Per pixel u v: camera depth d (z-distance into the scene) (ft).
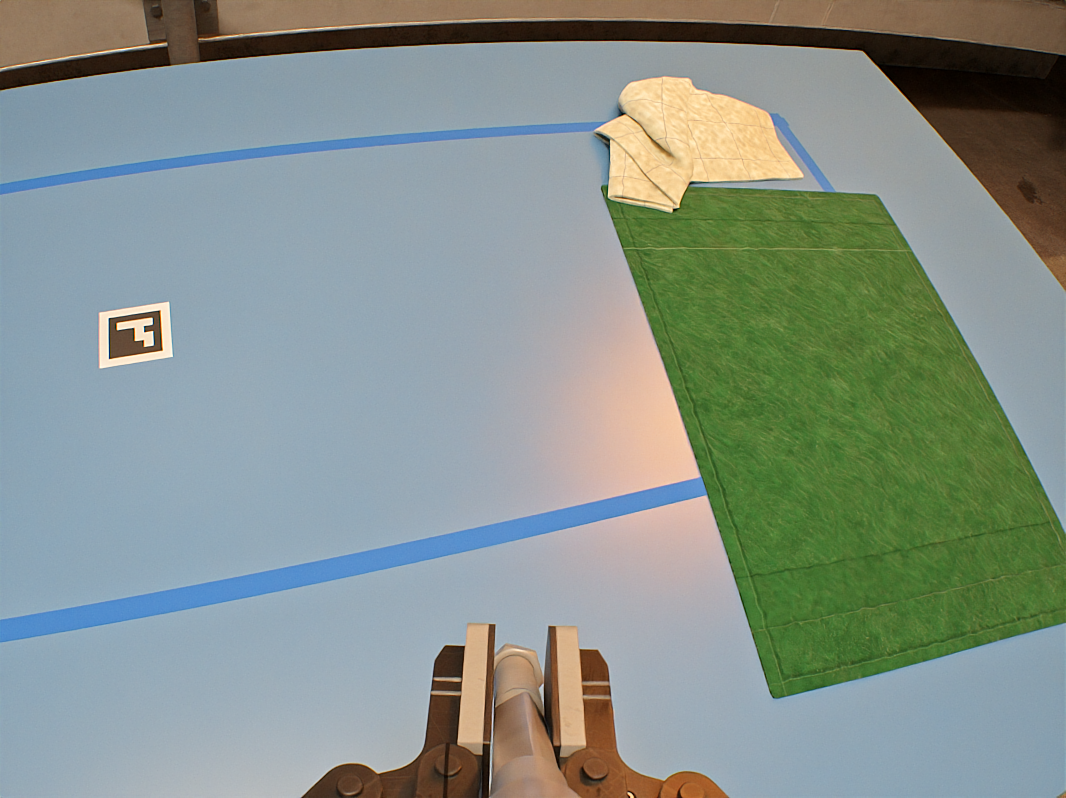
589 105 2.645
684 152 2.416
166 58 5.798
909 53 8.274
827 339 2.181
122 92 2.339
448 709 0.549
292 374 1.840
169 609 1.481
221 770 1.331
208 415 1.741
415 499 1.711
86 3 3.699
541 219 2.274
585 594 1.648
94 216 2.023
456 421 1.840
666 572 1.706
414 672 1.499
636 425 1.915
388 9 4.384
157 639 1.444
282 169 2.230
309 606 1.538
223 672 1.434
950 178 2.823
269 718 1.401
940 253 2.530
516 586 1.635
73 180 2.087
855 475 1.927
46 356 1.753
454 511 1.709
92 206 2.042
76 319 1.826
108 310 1.857
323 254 2.067
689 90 2.599
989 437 2.080
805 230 2.444
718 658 1.610
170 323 1.865
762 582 1.718
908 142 2.910
